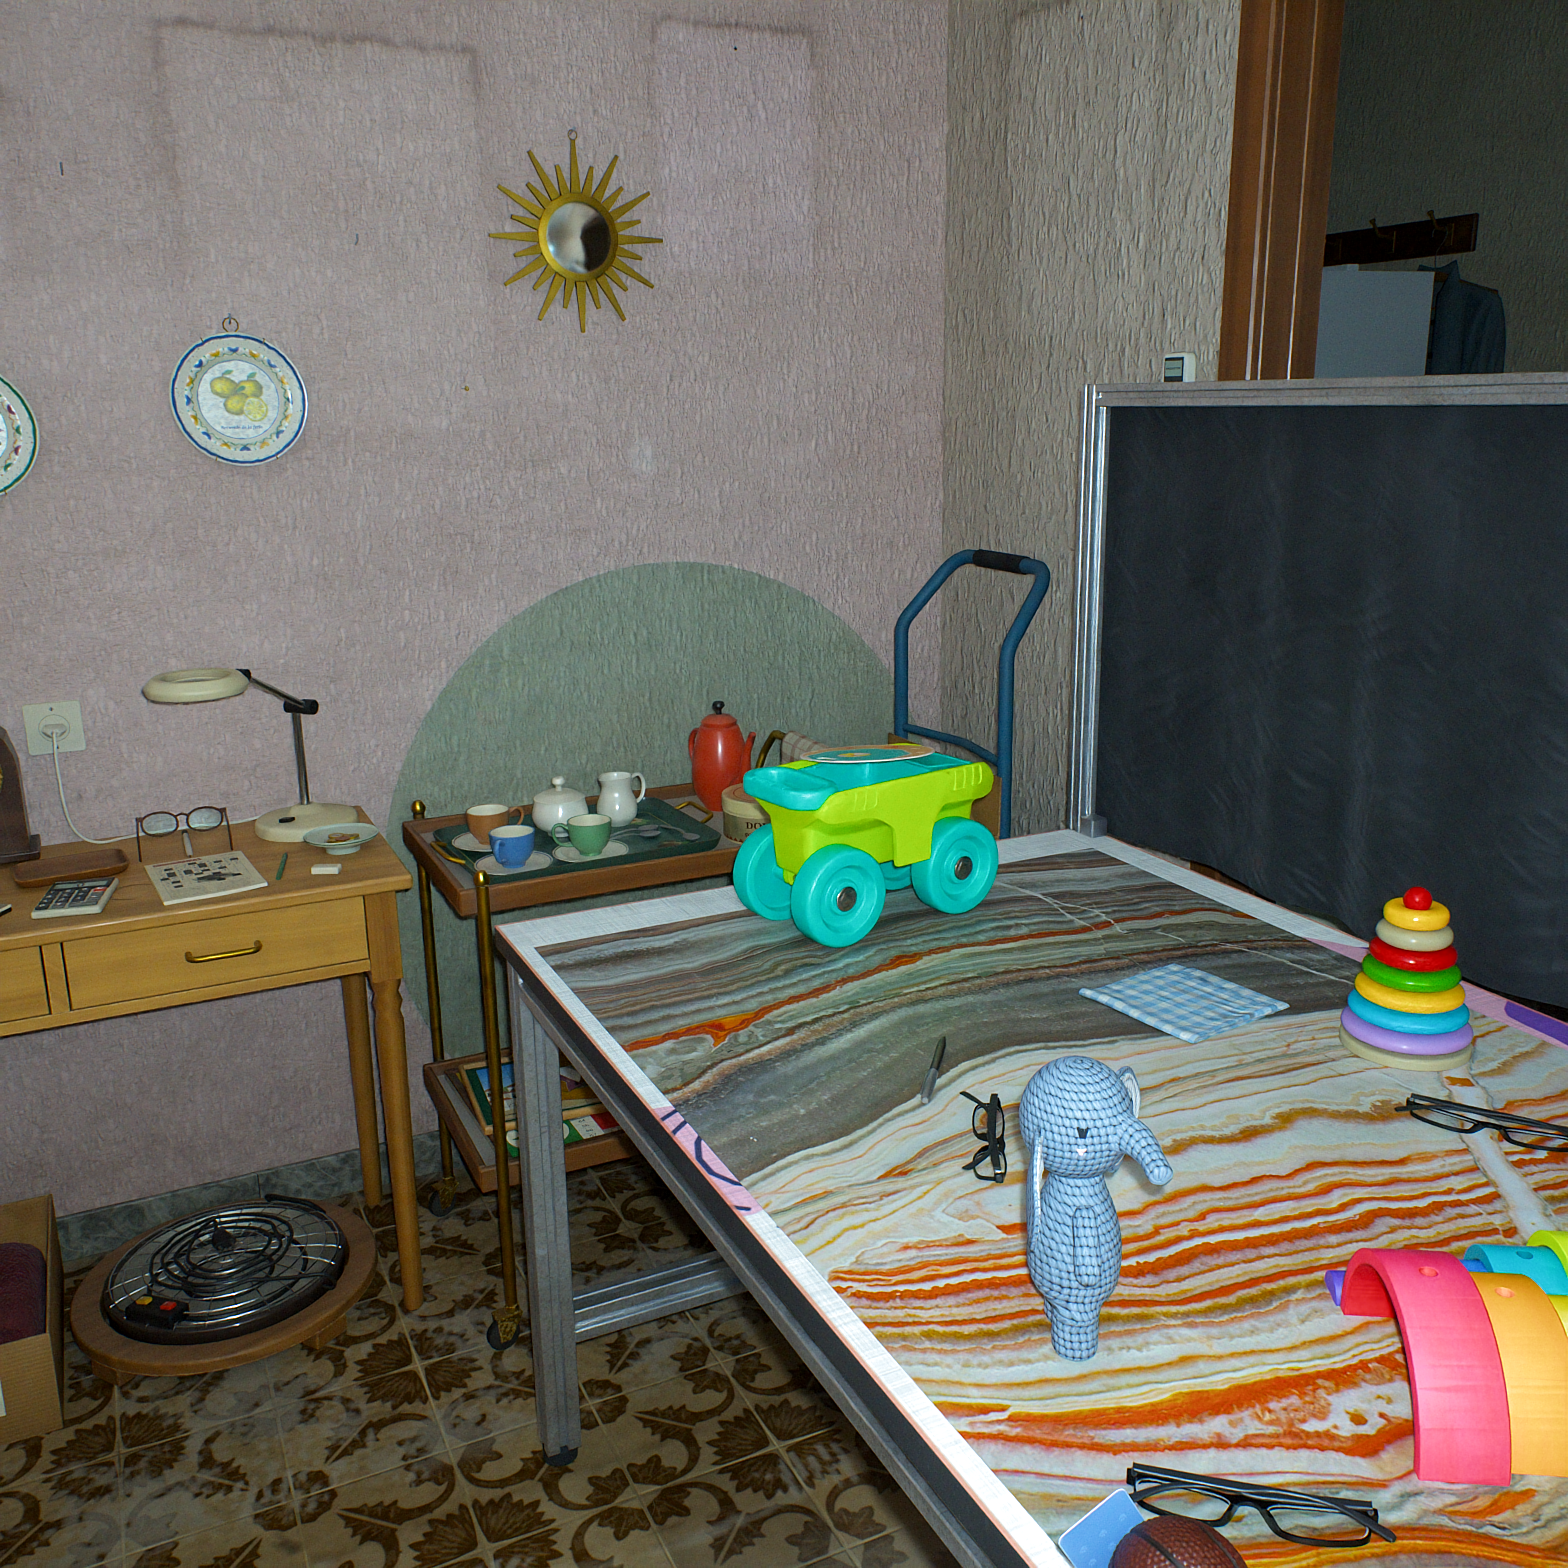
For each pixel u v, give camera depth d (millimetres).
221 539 2347
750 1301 2333
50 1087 2422
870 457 2808
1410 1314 916
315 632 2440
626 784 2401
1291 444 1757
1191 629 1970
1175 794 2044
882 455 2818
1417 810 1663
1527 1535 848
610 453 2588
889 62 2651
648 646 2698
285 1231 2406
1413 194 4335
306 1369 2196
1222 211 2122
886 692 2939
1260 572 1840
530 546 2563
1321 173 2061
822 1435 2035
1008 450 2672
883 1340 1022
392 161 2334
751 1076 1415
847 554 2833
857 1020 1537
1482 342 4086
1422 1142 1276
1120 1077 1024
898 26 2644
